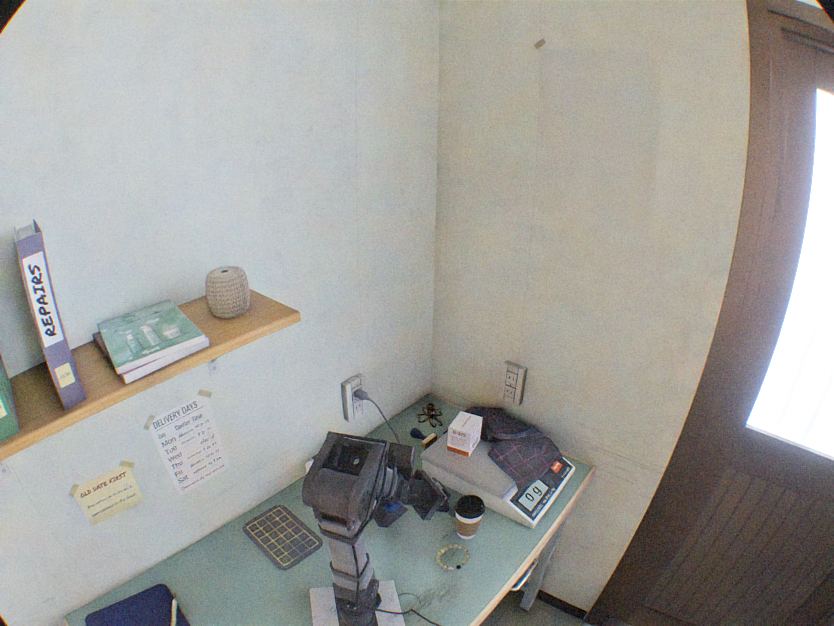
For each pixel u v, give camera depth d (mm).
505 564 914
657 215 900
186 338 606
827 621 721
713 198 799
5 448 377
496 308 1276
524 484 1057
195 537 924
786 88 598
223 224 801
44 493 589
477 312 1323
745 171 719
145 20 518
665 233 902
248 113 758
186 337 609
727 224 796
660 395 1030
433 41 1061
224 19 633
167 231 711
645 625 1329
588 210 1007
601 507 1252
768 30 545
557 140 991
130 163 611
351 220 1058
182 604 745
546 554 1342
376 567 908
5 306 487
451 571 901
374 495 634
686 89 745
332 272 1062
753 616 1003
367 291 1175
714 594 1110
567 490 1116
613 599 1325
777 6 499
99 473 694
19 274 498
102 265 626
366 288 1169
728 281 824
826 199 654
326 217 997
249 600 792
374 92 978
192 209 738
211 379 876
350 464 670
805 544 849
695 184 816
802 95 595
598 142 928
